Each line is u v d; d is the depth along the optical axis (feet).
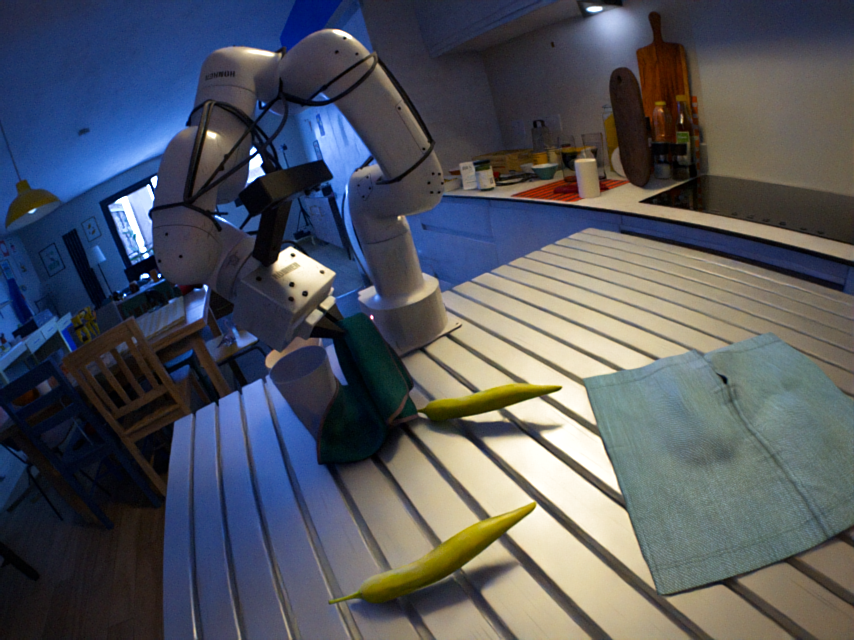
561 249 2.712
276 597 0.925
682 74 3.129
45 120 5.303
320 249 18.120
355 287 11.811
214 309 10.716
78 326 4.884
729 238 2.177
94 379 4.153
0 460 6.209
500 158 5.750
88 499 4.532
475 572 0.898
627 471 1.019
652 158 3.897
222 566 1.046
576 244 2.734
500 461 1.250
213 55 1.063
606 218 3.198
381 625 0.811
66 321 13.197
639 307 1.797
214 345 6.720
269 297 1.174
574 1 3.277
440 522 1.075
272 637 0.805
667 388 1.189
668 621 0.609
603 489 1.038
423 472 1.271
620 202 3.115
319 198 14.413
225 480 1.436
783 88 2.281
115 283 16.482
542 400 1.425
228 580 0.994
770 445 0.856
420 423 1.498
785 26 1.921
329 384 1.444
